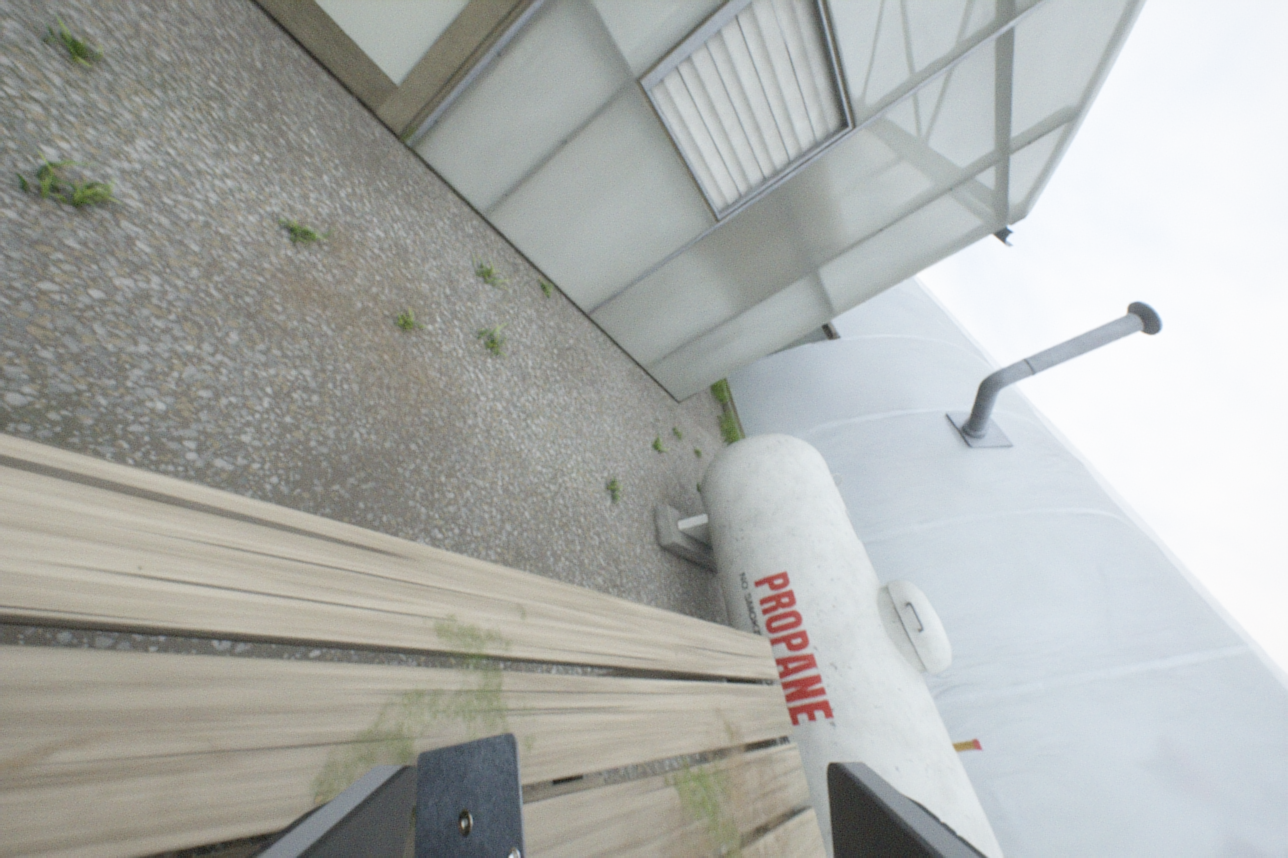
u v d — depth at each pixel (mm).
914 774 1408
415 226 1788
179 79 1204
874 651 1645
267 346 1086
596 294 2751
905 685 1598
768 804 685
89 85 1010
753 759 708
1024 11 1922
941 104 2171
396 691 323
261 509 303
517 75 1845
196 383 930
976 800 1473
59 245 844
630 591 1920
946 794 1395
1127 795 2516
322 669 292
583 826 402
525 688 415
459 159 2058
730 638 834
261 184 1274
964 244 2854
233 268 1101
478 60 1793
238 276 1102
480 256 2105
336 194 1503
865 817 75
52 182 877
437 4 1655
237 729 248
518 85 1872
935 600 3274
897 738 1467
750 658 870
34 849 184
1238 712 2869
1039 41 2019
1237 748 2707
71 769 200
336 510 1052
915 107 2164
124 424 809
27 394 727
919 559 3470
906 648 1683
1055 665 2940
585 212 2338
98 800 202
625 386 2905
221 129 1244
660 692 583
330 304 1290
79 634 666
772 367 5086
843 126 2225
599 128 2041
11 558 211
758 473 2169
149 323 908
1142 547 3765
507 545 1450
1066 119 2316
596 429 2311
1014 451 4197
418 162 2015
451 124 1946
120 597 234
